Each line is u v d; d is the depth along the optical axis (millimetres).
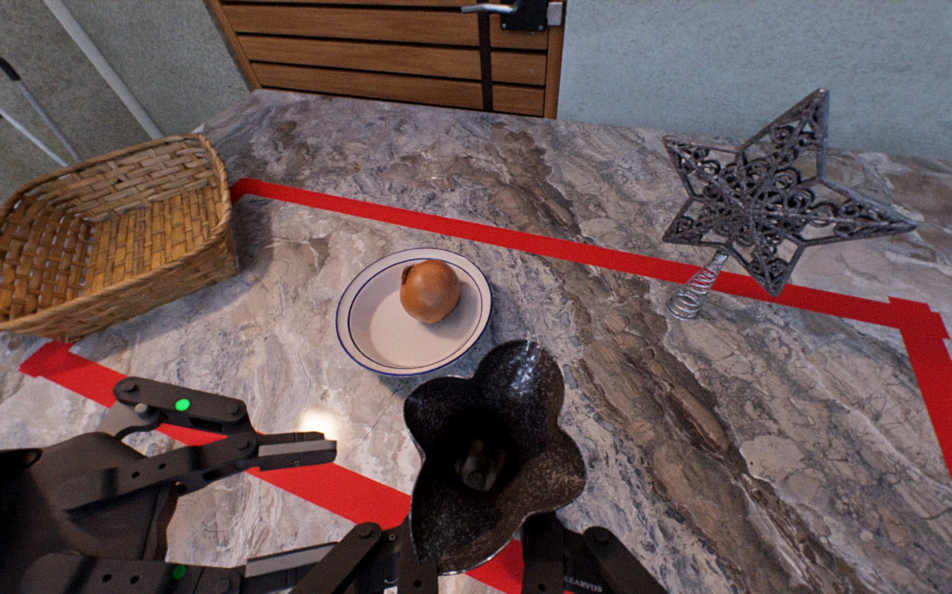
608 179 628
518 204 606
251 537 344
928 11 628
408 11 956
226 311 515
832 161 611
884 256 485
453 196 633
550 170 656
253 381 444
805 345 418
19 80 985
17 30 1254
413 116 817
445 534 128
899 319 428
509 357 159
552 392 151
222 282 550
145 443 408
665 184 609
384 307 482
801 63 735
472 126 771
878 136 775
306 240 593
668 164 641
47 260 612
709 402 388
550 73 937
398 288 496
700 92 832
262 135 817
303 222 621
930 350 403
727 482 342
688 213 563
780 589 294
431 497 136
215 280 541
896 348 408
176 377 456
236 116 885
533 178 646
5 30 1231
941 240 494
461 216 599
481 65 987
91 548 149
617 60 845
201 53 1273
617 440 372
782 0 681
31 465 158
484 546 124
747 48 748
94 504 153
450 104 1101
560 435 139
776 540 313
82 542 149
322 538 340
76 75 1409
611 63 853
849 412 371
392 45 1039
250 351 471
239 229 623
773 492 334
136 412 180
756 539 314
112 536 153
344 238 589
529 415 160
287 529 346
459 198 628
